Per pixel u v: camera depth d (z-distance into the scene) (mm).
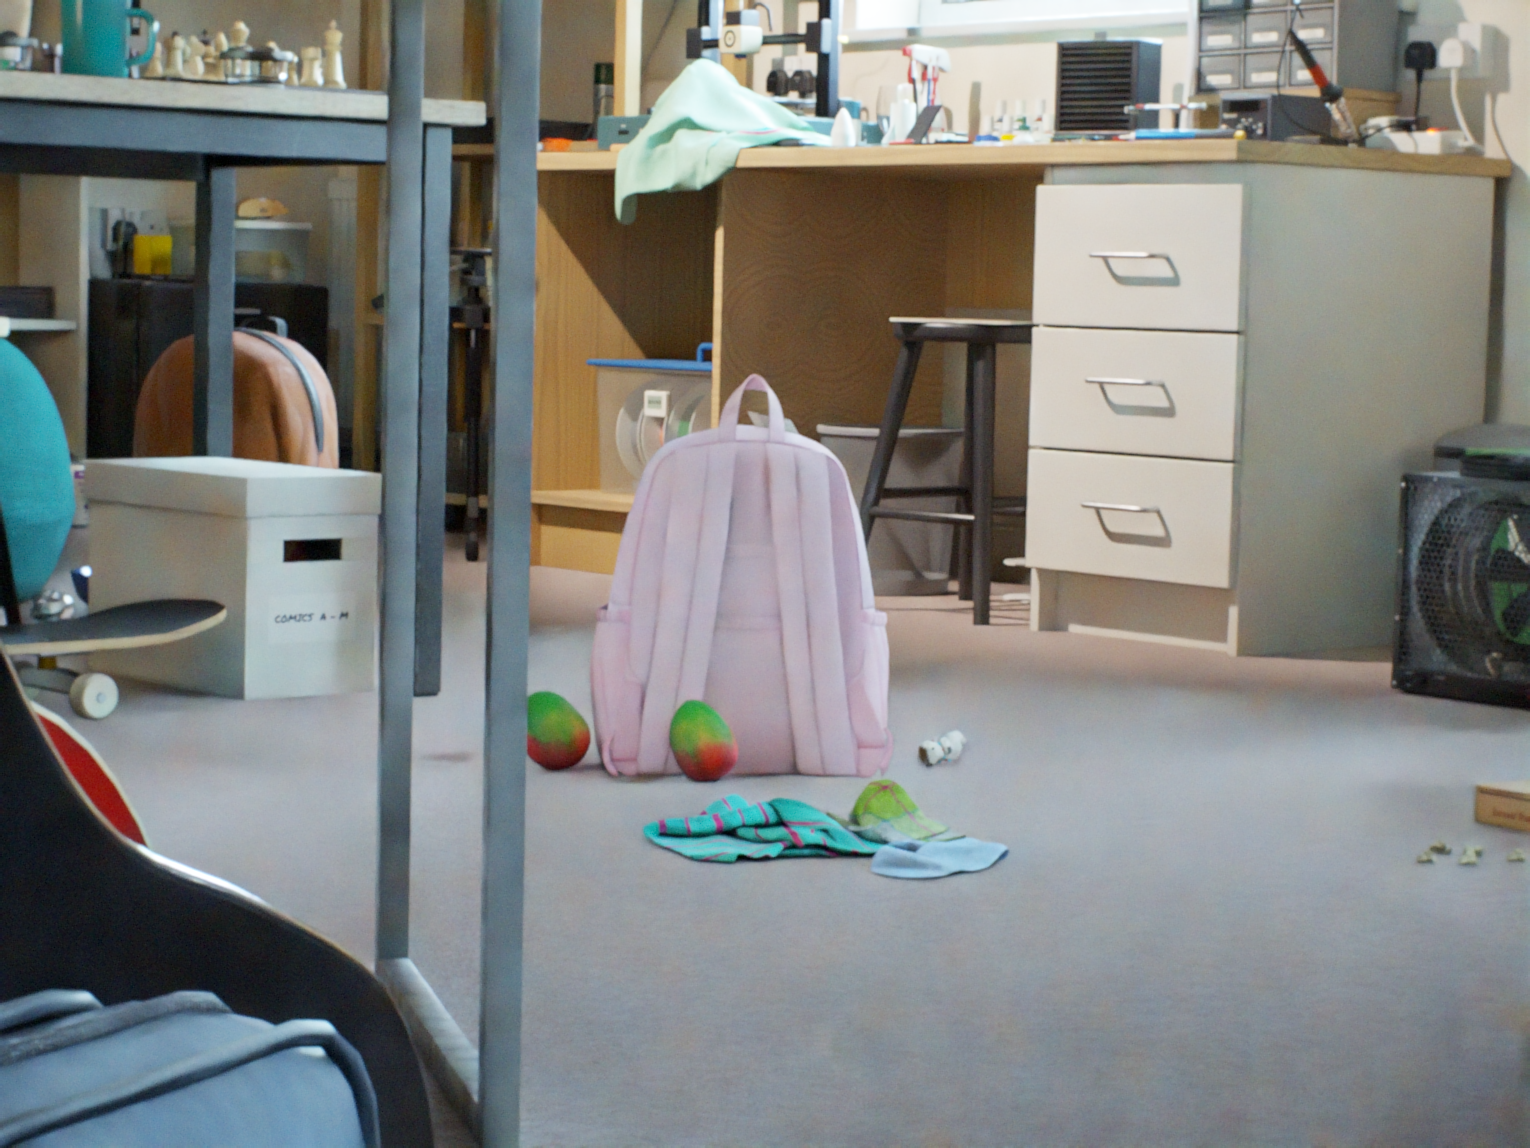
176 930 935
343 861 3157
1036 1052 2431
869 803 3345
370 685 4444
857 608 3777
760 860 3213
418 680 4385
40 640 4126
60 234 7268
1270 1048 2466
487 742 2095
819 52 6276
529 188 2065
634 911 2940
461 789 3614
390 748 2556
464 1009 2528
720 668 3763
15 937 869
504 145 2059
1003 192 6241
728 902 2993
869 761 3778
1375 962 2797
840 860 3224
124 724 4068
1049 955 2789
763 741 3775
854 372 6228
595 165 6179
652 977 2660
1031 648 5197
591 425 6528
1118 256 5224
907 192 6278
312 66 4345
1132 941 2861
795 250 6113
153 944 926
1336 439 5260
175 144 4103
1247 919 2978
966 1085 2323
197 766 3734
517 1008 2106
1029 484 5433
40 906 878
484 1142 2108
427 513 4374
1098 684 4737
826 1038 2460
